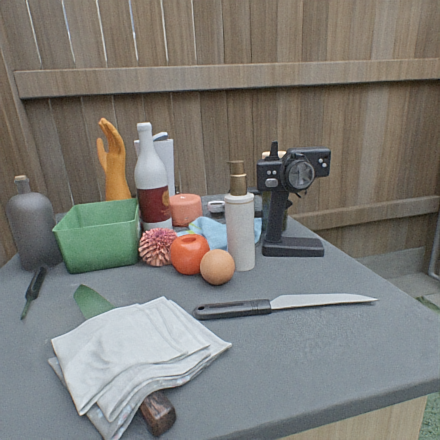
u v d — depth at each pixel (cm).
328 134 136.8
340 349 37.3
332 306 45.6
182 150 124.1
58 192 117.8
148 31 108.3
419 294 154.7
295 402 30.8
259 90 123.8
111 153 94.8
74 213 73.0
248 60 118.8
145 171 70.0
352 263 58.0
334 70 123.8
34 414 31.4
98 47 106.1
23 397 33.4
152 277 57.7
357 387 32.0
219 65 113.3
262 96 124.7
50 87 103.0
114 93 108.2
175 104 118.2
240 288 52.0
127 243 60.9
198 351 37.3
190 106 119.3
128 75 107.3
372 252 164.2
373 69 127.6
